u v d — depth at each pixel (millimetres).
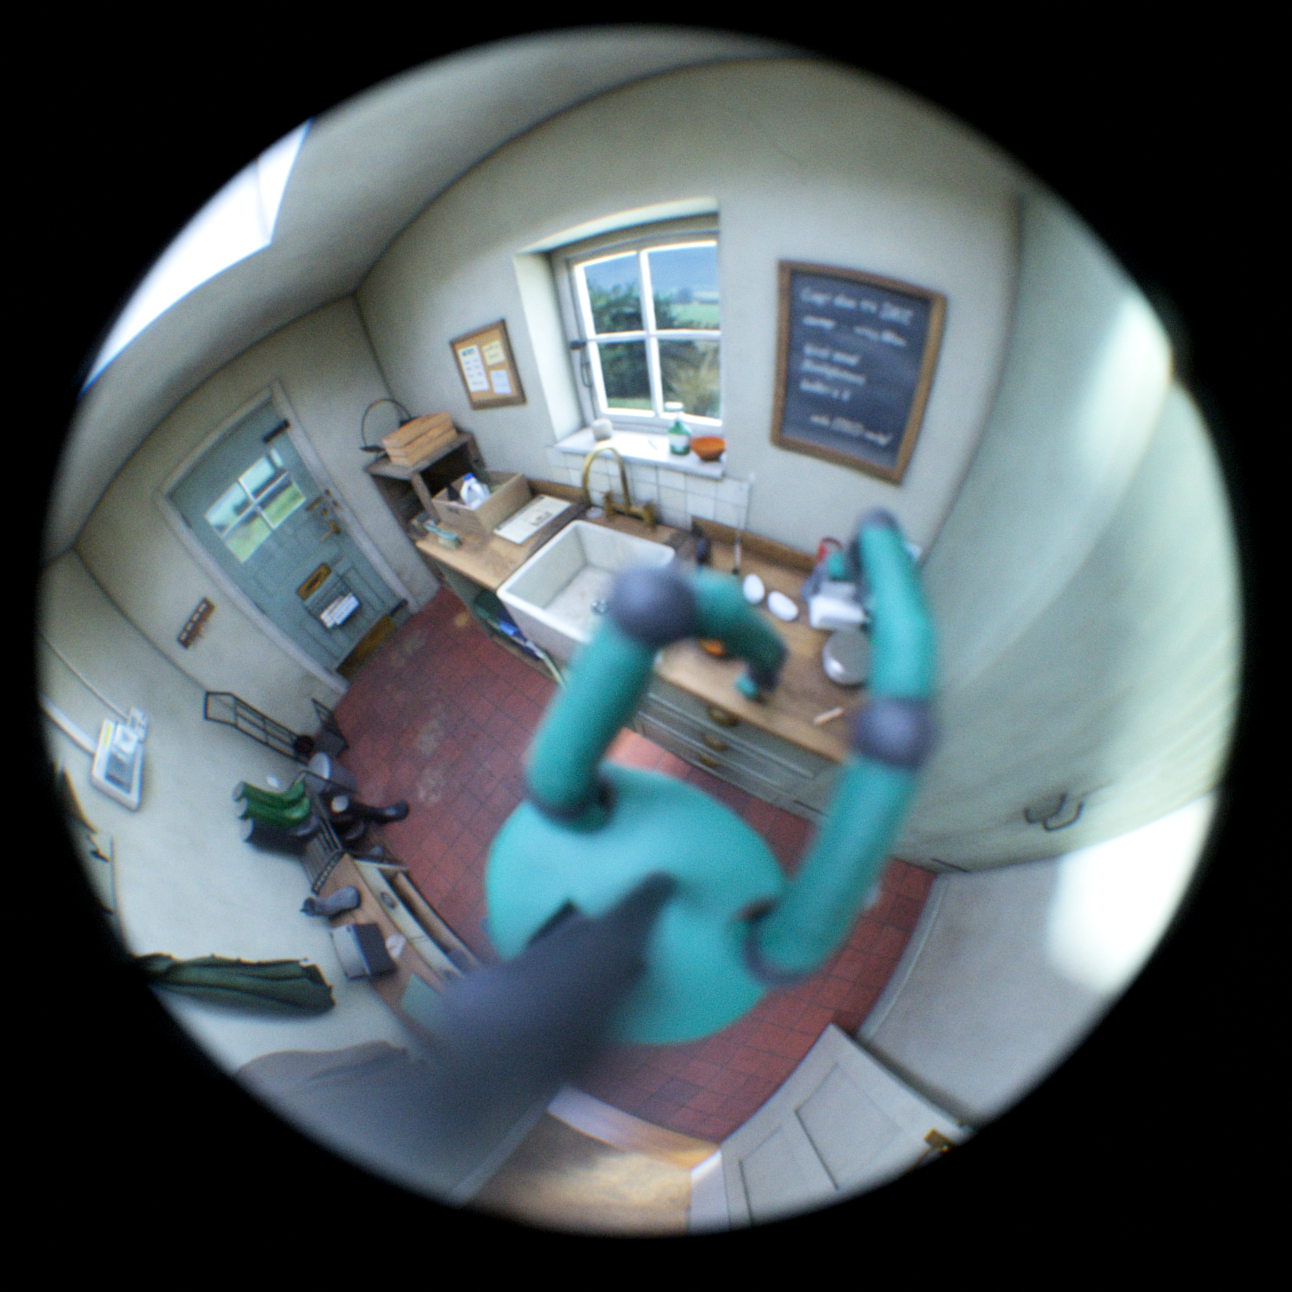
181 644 735
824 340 491
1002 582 310
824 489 787
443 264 660
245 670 1226
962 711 392
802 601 944
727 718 847
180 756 484
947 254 171
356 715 1899
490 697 1901
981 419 385
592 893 438
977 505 428
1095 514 111
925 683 243
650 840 486
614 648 295
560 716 351
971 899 638
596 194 371
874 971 764
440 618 2360
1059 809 269
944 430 468
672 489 1091
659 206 377
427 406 1442
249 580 1149
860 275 323
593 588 1400
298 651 1589
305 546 1460
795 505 880
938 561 609
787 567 1033
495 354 963
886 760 234
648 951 112
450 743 1736
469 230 518
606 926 107
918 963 645
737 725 895
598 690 312
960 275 189
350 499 1622
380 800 1521
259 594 1239
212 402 498
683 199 339
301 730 1709
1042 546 215
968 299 218
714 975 335
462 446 1532
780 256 384
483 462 1576
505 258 607
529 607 1067
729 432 826
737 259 434
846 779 271
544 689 1899
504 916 415
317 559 1563
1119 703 135
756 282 463
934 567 629
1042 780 313
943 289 241
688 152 216
